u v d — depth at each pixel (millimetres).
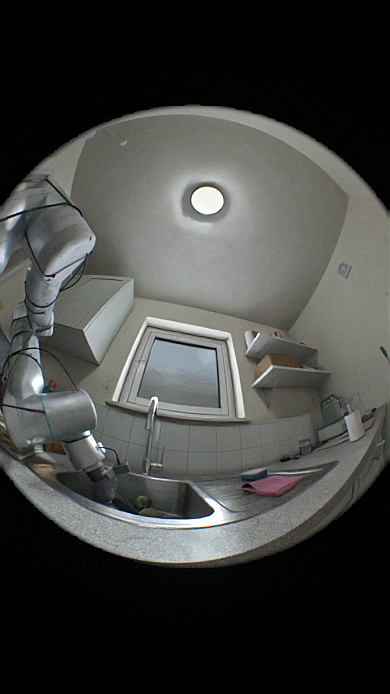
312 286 1129
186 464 467
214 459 504
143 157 366
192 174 548
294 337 1491
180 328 1285
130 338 978
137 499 175
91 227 802
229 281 1246
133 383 849
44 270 97
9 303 349
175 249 1054
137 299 1379
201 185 626
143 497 189
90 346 617
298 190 456
